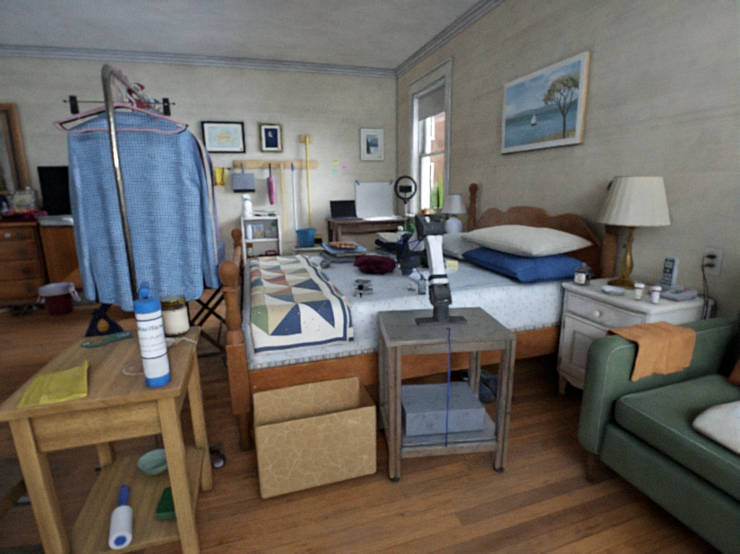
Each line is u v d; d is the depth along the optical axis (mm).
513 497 1390
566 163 2396
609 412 1326
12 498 859
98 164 1423
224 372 2394
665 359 1325
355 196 4993
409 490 1434
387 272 2338
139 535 1035
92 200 1457
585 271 1879
